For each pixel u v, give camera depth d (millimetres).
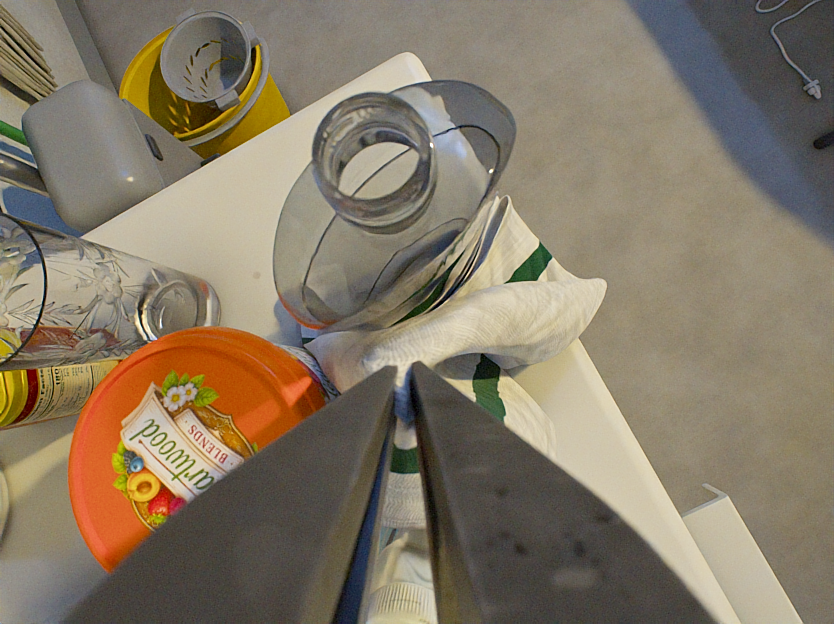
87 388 252
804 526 978
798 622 246
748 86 1068
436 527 71
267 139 292
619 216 1081
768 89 1062
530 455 56
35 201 762
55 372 233
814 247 1021
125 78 987
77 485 166
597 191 1093
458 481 51
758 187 1047
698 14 1097
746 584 251
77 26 1260
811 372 1001
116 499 166
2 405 209
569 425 254
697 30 1094
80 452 168
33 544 290
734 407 1015
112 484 166
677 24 1101
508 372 261
